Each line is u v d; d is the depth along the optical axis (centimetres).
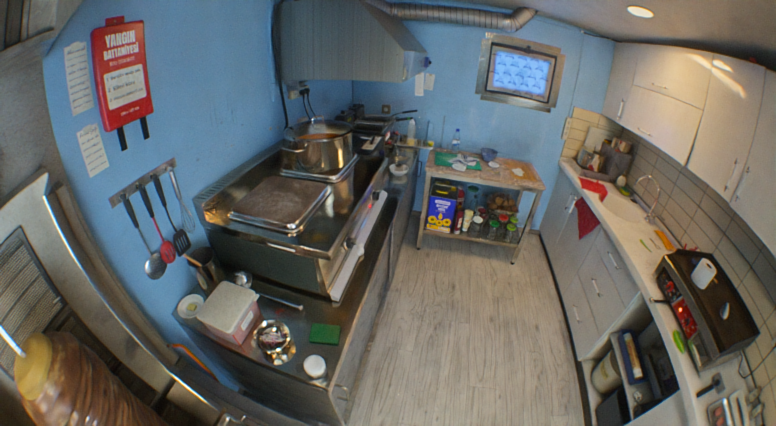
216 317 69.4
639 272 100.0
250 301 77.5
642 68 128.6
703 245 89.5
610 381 104.7
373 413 124.0
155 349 52.7
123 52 42.6
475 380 142.3
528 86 204.0
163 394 55.3
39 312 18.9
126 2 37.9
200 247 88.2
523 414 118.7
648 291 89.0
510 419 117.2
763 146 34.1
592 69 179.6
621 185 184.3
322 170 119.5
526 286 211.1
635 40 132.8
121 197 54.3
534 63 192.6
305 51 116.2
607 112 184.6
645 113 130.1
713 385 34.9
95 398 17.7
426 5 176.9
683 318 65.5
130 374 43.4
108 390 22.4
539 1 135.1
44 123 25.3
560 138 219.3
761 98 30.3
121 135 50.7
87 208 43.5
